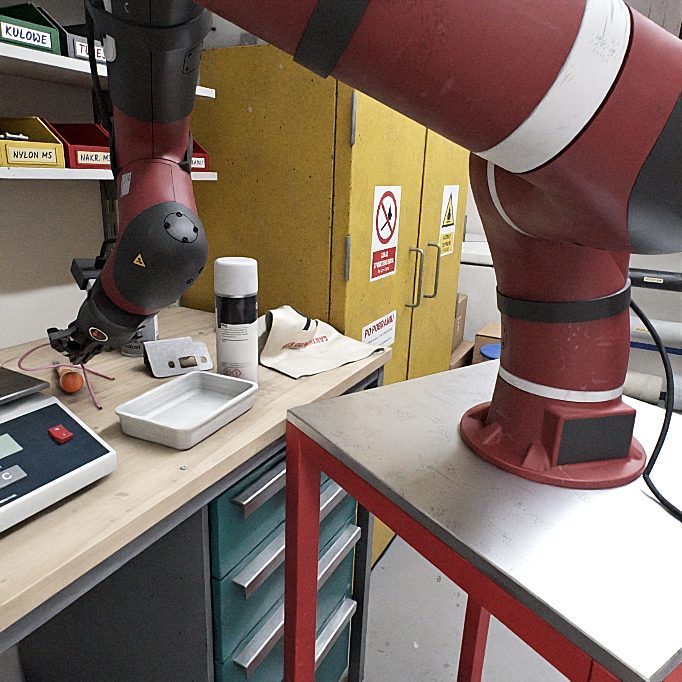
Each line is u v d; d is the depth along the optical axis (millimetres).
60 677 1005
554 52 273
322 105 1058
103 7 470
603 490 558
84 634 925
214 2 278
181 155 630
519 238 533
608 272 551
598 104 288
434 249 1600
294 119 1093
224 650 782
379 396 768
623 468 582
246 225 1212
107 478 597
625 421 582
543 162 318
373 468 581
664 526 503
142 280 583
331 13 260
